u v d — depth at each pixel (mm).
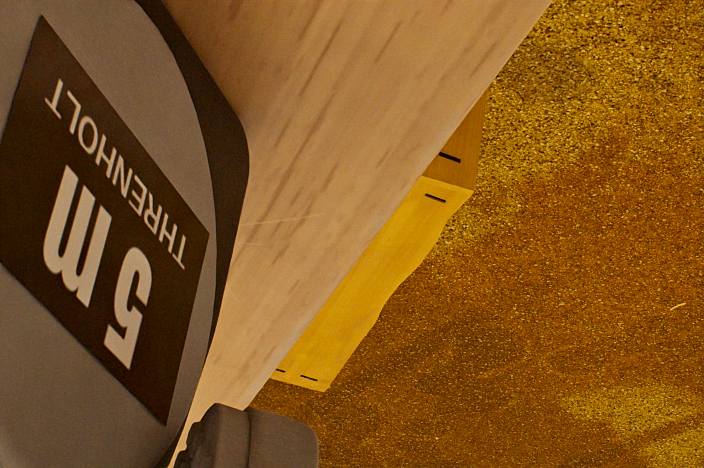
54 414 138
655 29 1500
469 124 809
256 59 179
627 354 2120
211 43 177
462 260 1962
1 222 131
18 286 133
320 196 204
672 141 1660
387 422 2463
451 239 1919
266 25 173
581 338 2100
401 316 2127
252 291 231
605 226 1835
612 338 2085
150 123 158
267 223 212
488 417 2383
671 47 1520
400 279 886
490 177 1780
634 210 1793
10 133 133
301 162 197
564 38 1534
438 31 169
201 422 157
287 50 176
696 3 1457
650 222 1811
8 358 131
